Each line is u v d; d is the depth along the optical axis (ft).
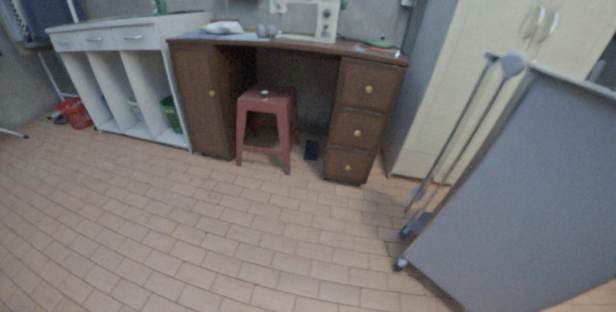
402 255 2.587
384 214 3.528
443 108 3.071
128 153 4.274
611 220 0.878
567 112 0.964
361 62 2.546
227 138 3.897
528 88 1.090
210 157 4.408
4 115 4.328
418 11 3.322
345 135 3.267
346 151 3.457
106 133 4.844
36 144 4.200
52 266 2.139
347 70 2.645
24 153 3.873
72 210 2.905
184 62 3.005
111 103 4.104
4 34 3.845
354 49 2.601
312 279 2.585
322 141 5.219
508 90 2.626
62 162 3.796
